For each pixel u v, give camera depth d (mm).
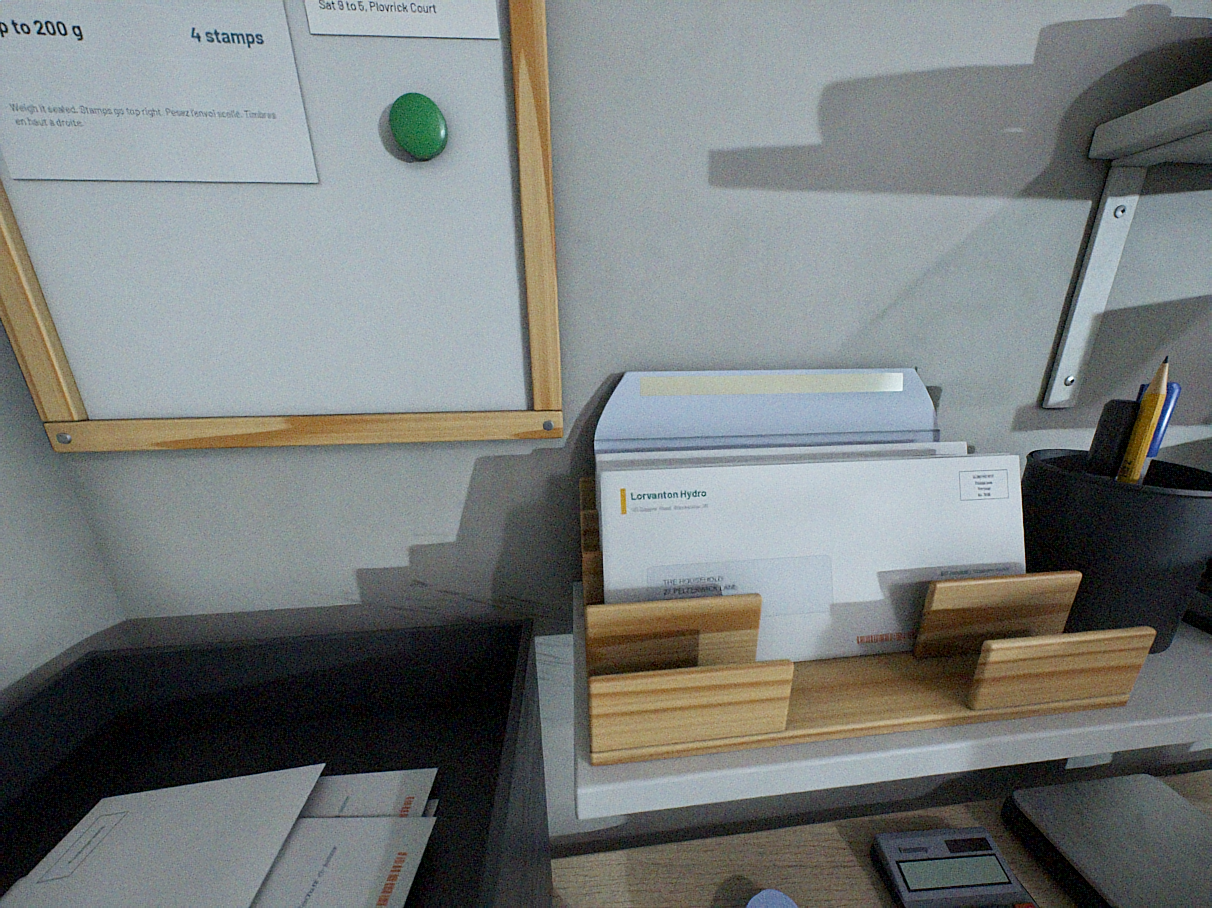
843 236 264
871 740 188
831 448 260
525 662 233
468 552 295
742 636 205
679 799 176
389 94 212
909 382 285
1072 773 443
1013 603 219
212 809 204
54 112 199
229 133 208
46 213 210
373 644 257
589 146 235
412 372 250
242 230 221
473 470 279
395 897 174
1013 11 239
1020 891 329
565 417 276
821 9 229
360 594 295
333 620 298
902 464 230
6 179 204
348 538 282
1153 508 216
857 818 390
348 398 250
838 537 225
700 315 267
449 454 274
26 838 205
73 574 253
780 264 264
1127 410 236
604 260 252
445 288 239
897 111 247
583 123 231
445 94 214
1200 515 211
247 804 206
